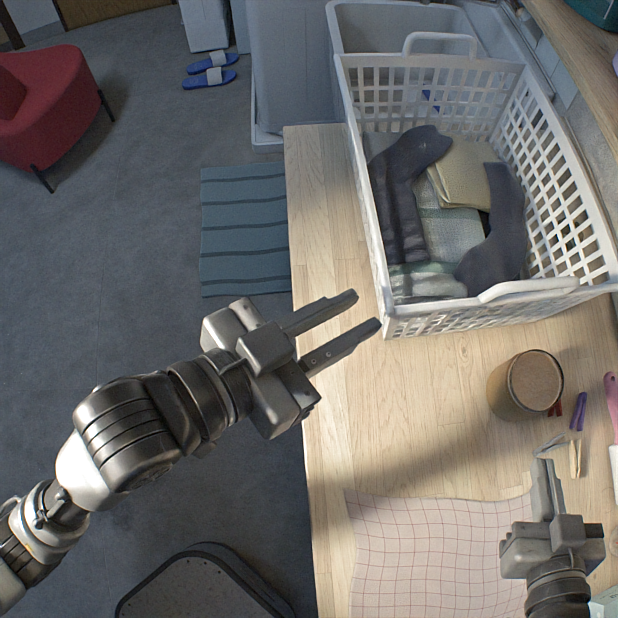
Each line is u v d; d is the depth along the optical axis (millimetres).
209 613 1052
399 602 562
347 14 1094
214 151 1830
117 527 1358
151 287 1635
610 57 393
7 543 397
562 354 680
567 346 684
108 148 1855
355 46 1207
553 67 781
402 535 596
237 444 1461
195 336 1576
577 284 438
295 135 812
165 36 2124
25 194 1790
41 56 1518
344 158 795
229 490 1412
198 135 1862
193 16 1804
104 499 332
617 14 379
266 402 363
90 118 1703
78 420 314
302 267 726
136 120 1906
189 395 344
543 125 891
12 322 1591
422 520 603
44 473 1407
